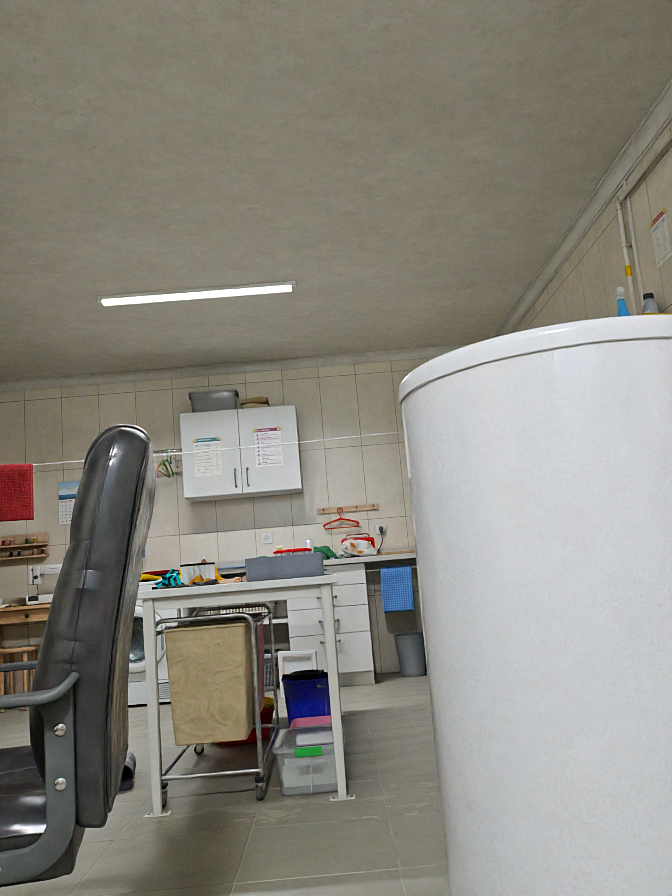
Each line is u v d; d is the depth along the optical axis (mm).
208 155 3174
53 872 1022
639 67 2829
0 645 5885
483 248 4360
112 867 2259
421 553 1281
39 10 2312
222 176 3348
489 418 1134
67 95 2717
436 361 1213
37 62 2536
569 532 1059
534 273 4813
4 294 4445
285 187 3488
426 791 2752
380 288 4850
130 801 2943
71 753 1035
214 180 3376
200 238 3933
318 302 5008
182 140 3051
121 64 2580
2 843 1015
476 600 1135
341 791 2740
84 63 2560
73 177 3256
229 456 5837
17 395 6255
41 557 6052
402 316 5430
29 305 4645
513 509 1100
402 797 2705
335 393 6268
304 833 2415
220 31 2464
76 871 2251
